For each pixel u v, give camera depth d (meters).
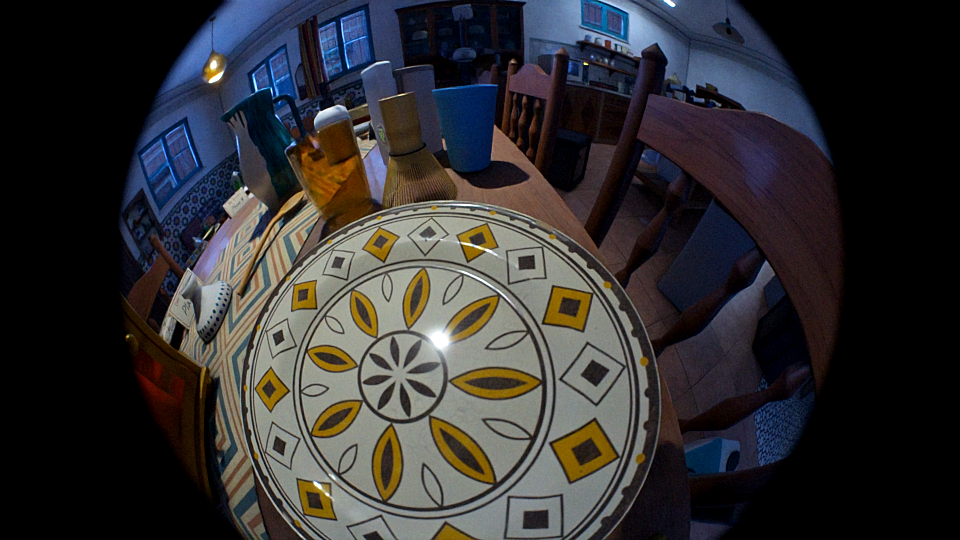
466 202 0.152
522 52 1.798
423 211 0.150
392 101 0.120
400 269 0.131
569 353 0.084
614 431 0.054
